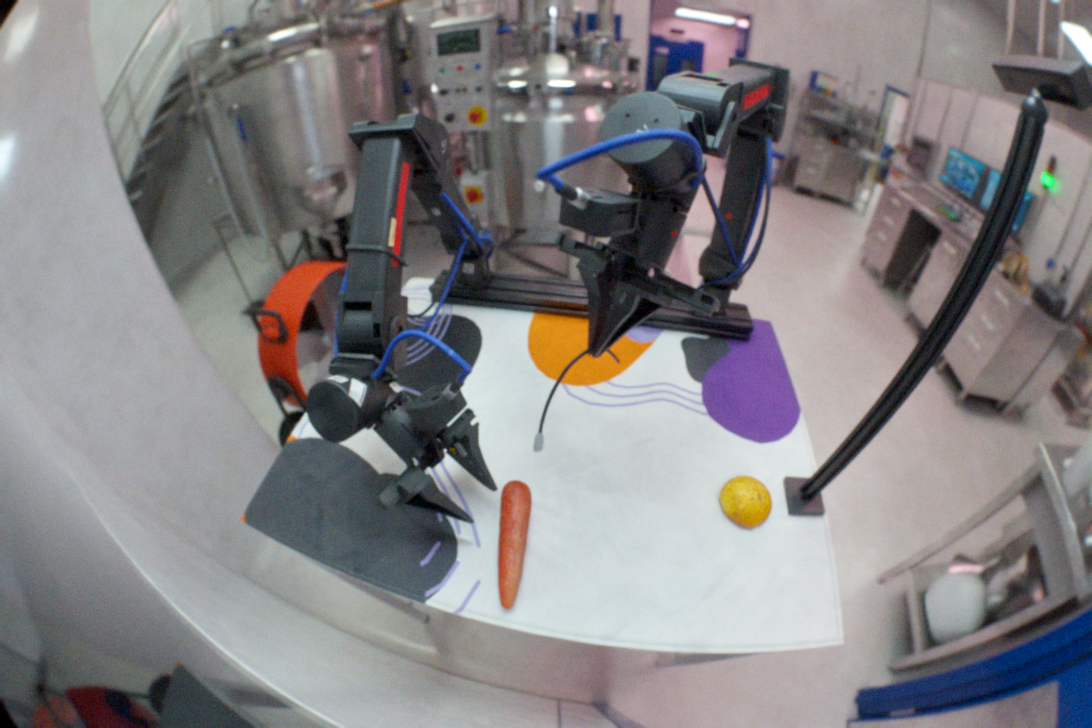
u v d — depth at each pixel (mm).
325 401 311
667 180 260
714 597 372
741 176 485
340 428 315
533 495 476
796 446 524
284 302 1129
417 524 438
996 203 148
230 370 1865
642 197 296
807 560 392
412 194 3972
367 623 1008
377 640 958
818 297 2511
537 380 625
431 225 3027
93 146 322
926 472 1374
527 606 372
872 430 334
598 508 463
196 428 846
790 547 408
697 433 548
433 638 1002
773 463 504
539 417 569
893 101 4810
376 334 364
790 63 3658
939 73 2718
